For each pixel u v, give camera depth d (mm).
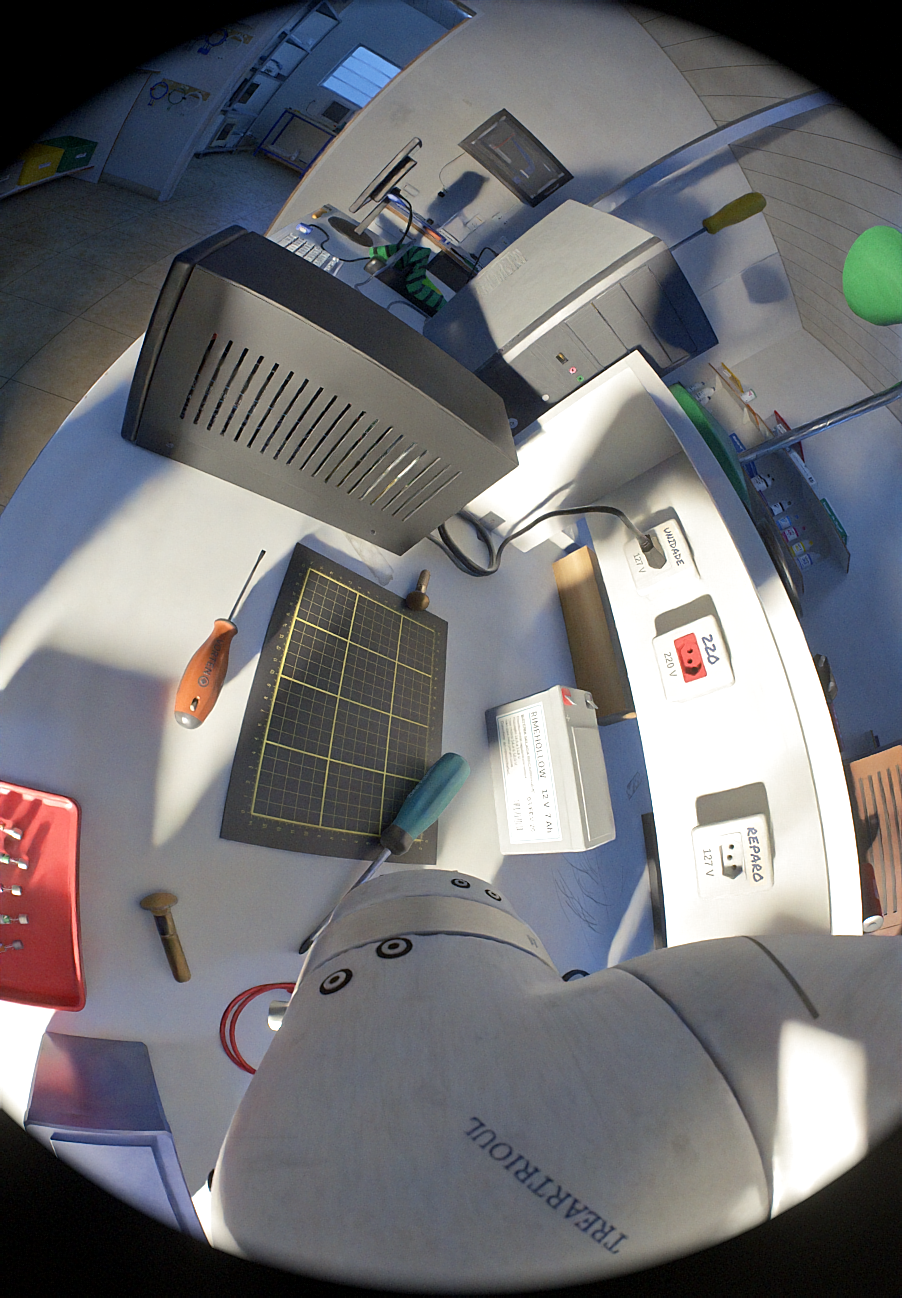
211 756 224
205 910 181
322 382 229
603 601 600
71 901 125
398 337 258
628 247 319
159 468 254
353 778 289
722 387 2717
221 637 238
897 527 1597
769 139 675
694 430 274
